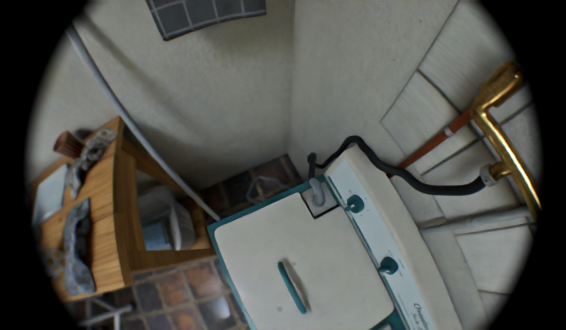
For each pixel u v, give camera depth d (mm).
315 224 381
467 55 123
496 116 119
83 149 330
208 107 624
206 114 649
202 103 592
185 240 737
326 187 429
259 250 356
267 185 1224
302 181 1239
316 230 376
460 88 153
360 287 317
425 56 179
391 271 265
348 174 351
